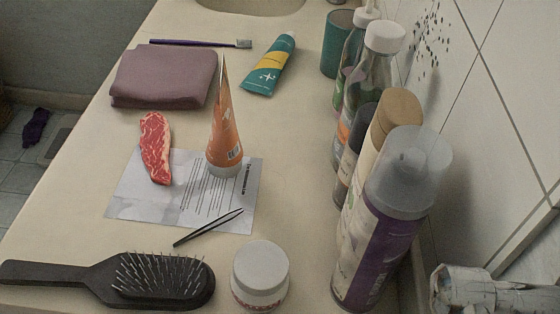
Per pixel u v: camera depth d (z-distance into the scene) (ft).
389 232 1.036
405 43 1.833
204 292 1.363
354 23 1.787
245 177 1.781
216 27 2.660
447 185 1.198
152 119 1.957
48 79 5.710
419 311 1.214
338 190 1.631
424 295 1.241
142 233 1.558
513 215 0.843
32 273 1.368
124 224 1.580
